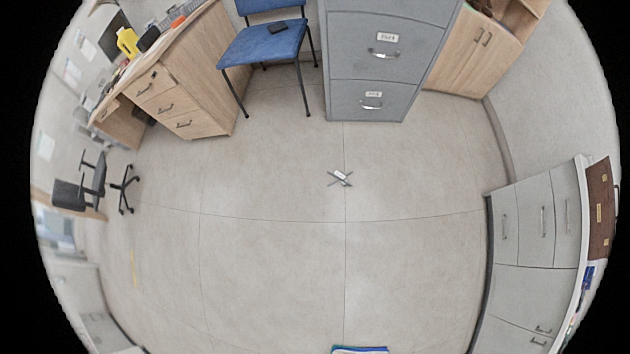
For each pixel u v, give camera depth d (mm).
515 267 414
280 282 764
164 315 638
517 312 261
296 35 643
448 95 1053
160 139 1095
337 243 814
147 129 1167
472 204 813
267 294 744
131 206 923
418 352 558
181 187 944
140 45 312
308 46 1063
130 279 701
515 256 438
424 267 741
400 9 337
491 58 580
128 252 787
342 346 626
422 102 1033
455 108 1016
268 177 930
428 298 681
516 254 435
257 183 924
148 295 678
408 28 400
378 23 405
